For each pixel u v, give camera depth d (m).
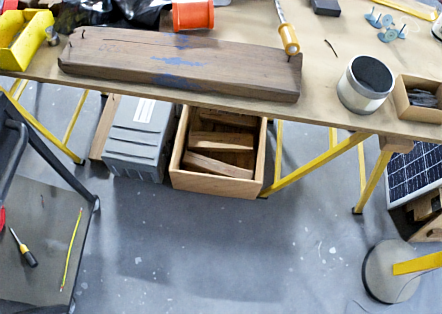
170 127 1.284
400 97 0.610
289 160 1.373
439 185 1.007
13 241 0.896
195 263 1.084
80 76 0.584
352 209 1.257
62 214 0.992
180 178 1.124
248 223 1.197
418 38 0.786
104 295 0.958
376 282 1.053
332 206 1.270
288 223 1.212
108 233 1.099
